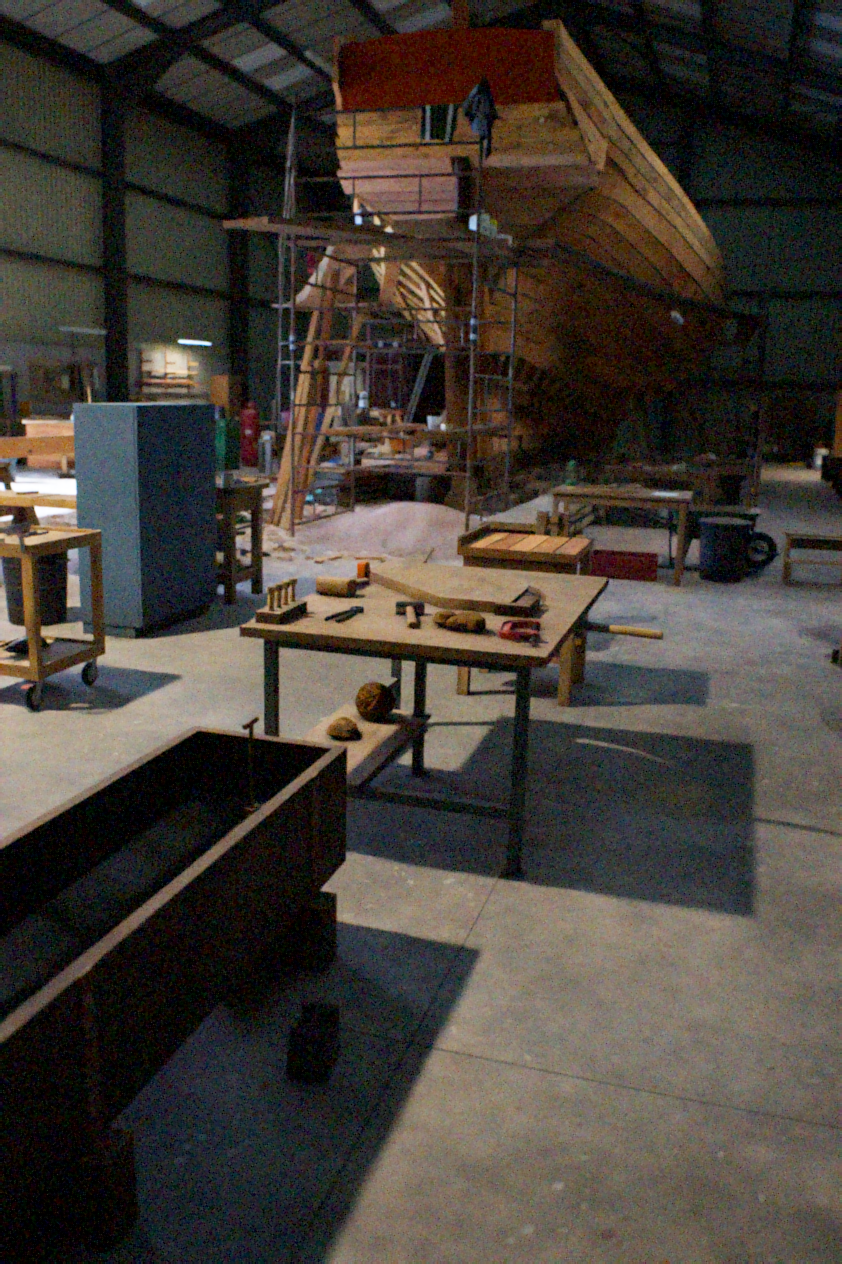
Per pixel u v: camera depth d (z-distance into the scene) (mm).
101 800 2657
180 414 6720
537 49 10847
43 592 6779
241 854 2399
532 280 13375
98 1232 1877
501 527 10212
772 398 30050
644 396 19835
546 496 12893
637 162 12712
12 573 6731
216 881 2287
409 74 11330
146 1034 2045
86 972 1815
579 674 5836
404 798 3531
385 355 27171
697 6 21653
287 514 11697
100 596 5476
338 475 14021
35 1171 1717
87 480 6425
